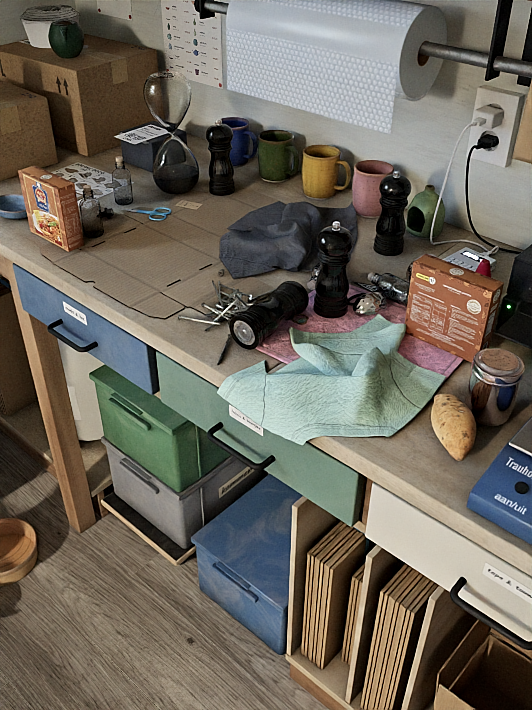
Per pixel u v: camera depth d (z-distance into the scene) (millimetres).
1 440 2229
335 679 1482
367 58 1185
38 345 1557
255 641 1683
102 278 1269
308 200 1547
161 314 1176
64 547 1899
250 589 1593
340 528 1368
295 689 1587
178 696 1572
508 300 1098
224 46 1668
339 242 1086
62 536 1929
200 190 1586
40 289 1358
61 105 1716
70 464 1790
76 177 1642
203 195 1557
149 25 1807
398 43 1139
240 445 1114
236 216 1474
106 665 1629
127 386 1613
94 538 1925
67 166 1695
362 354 1078
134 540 1921
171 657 1648
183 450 1565
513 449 858
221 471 1721
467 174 1279
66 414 1708
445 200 1450
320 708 1552
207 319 1171
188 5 1683
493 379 908
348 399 968
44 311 1390
